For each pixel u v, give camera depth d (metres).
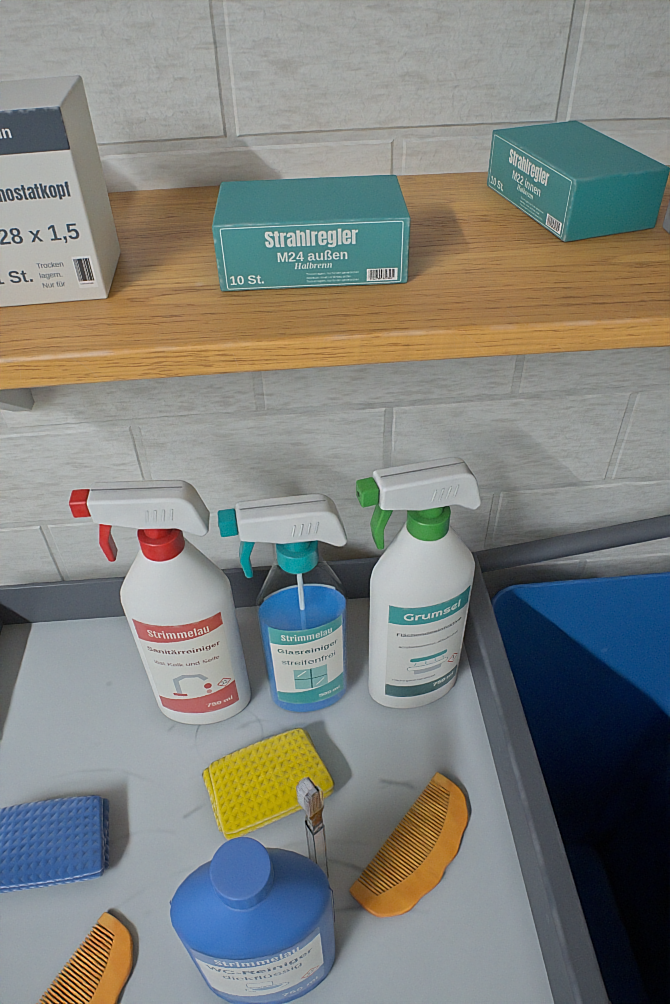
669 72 0.519
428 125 0.534
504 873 0.596
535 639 0.863
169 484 0.533
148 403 0.684
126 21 0.472
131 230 0.492
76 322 0.400
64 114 0.353
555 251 0.451
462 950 0.555
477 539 0.851
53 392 0.667
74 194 0.377
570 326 0.388
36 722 0.710
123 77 0.495
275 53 0.493
